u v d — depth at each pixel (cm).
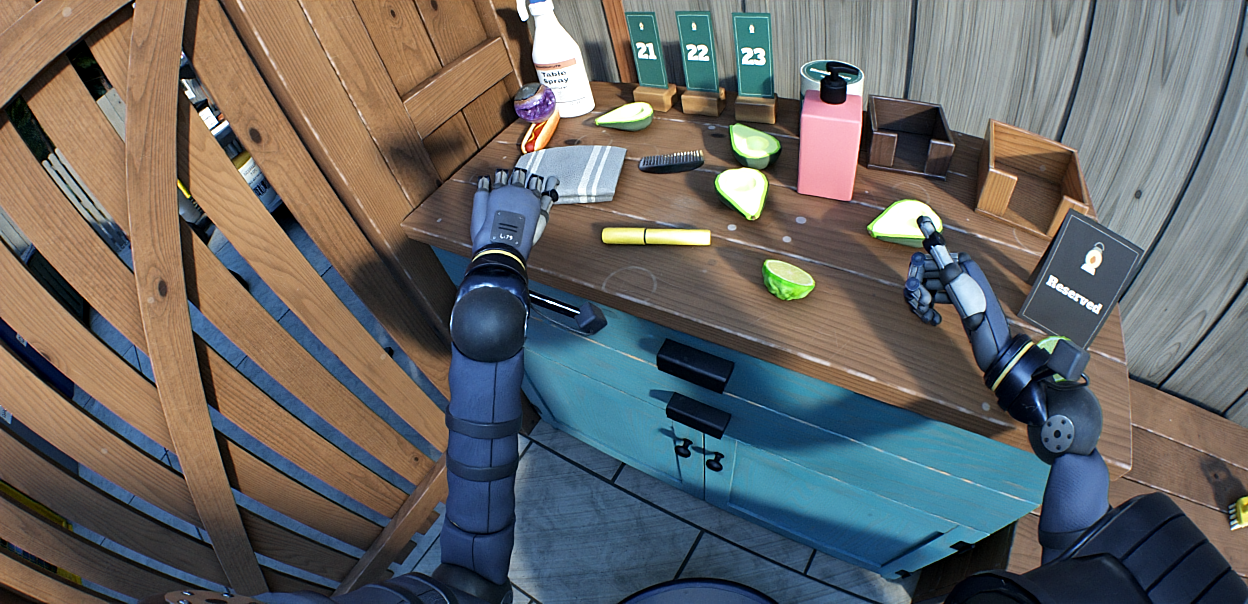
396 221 87.3
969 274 32.1
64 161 362.7
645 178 70.5
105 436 52.1
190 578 134.9
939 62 56.2
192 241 60.3
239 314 70.0
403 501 115.4
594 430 118.5
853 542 79.0
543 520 127.9
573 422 124.3
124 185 49.0
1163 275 40.8
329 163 74.0
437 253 87.9
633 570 111.4
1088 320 29.1
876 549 75.1
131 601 129.0
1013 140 46.8
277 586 85.9
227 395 70.8
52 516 156.1
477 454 41.4
